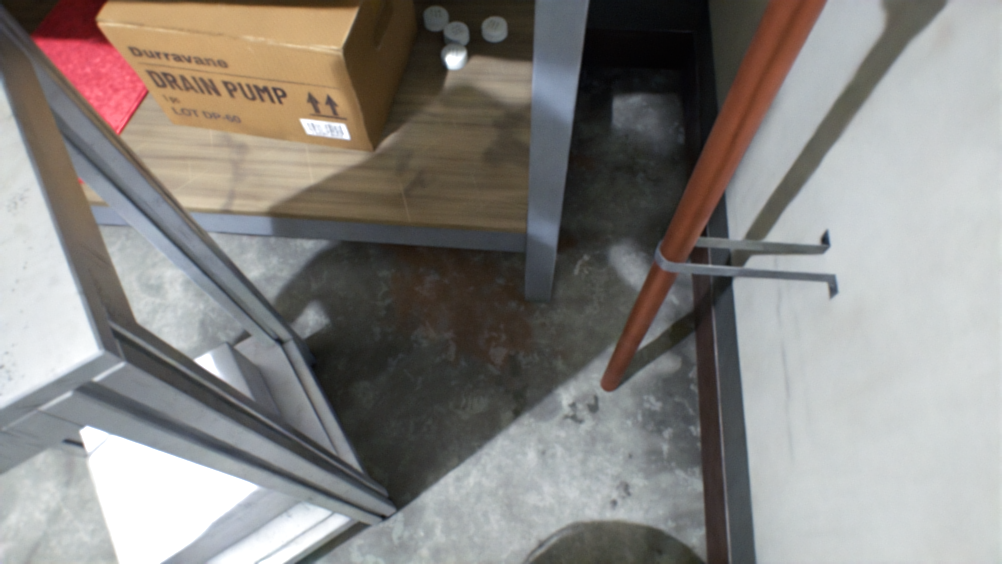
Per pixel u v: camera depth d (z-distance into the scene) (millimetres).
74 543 919
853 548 497
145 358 297
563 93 596
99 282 302
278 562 766
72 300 268
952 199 408
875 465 475
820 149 609
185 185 900
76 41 1043
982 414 367
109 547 914
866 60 533
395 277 1092
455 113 936
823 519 550
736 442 788
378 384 1006
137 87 988
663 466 927
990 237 371
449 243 918
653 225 1114
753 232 783
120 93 984
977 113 390
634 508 902
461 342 1031
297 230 930
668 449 937
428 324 1049
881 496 464
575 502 910
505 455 945
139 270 1125
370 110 861
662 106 1236
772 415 680
